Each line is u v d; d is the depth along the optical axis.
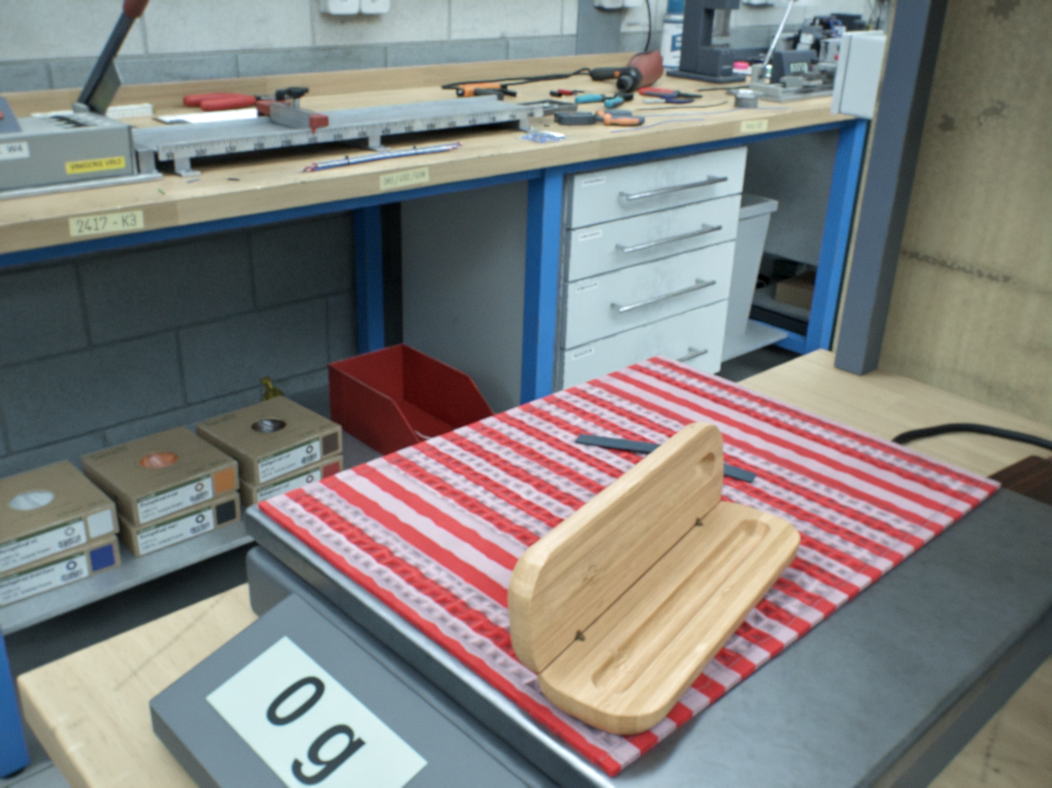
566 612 0.413
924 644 0.459
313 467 2.055
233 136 1.615
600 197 2.138
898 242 0.893
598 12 2.913
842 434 0.647
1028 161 0.827
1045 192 0.823
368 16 2.423
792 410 0.678
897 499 0.573
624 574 0.451
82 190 1.464
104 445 2.323
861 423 0.840
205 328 2.399
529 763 0.415
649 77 2.641
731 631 0.438
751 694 0.425
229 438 2.023
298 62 2.338
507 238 2.265
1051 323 0.846
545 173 1.987
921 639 0.463
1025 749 0.502
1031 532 0.552
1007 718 0.522
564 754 0.391
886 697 0.426
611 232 2.199
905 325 0.944
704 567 0.481
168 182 1.529
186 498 1.881
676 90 2.538
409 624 0.460
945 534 0.547
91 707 0.506
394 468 0.586
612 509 0.433
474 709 0.427
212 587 2.114
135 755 0.478
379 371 2.416
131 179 1.506
